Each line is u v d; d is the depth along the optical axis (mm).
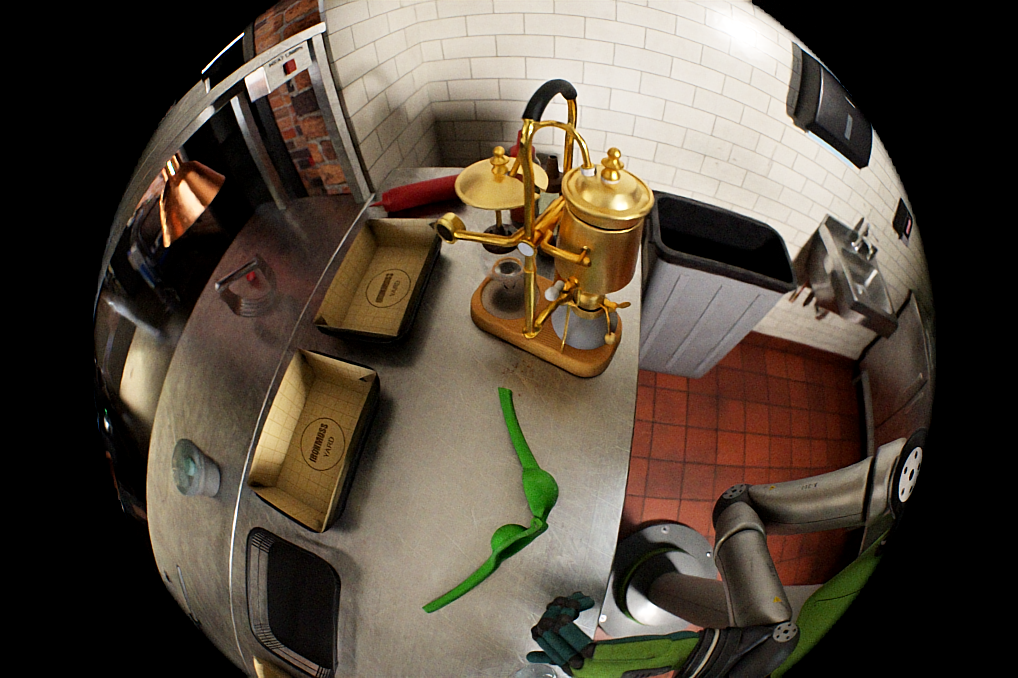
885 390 984
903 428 720
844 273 729
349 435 487
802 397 1428
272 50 258
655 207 965
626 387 513
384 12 461
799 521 297
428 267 570
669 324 1188
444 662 330
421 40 674
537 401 510
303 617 342
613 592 1079
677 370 1481
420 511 441
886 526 684
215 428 493
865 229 699
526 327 505
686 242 1124
